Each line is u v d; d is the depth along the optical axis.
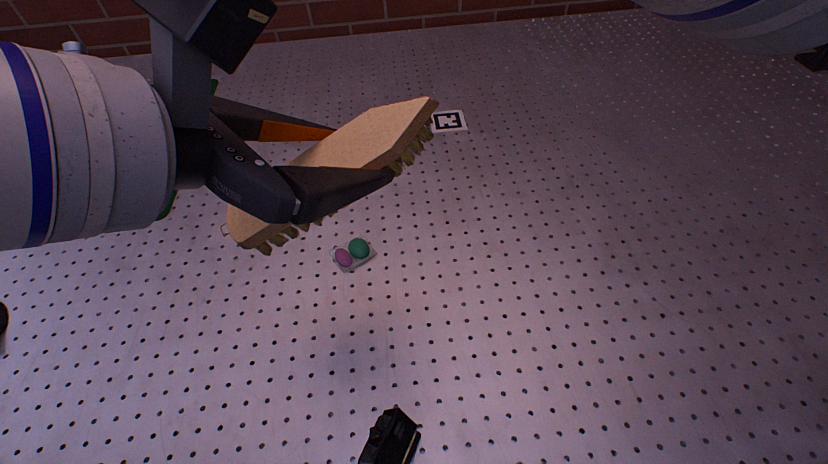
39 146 0.185
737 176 0.726
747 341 0.536
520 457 0.463
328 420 0.497
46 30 1.116
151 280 0.639
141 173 0.222
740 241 0.637
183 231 0.701
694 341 0.539
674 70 0.951
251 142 0.849
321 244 0.670
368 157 0.385
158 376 0.541
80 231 0.219
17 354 0.570
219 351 0.560
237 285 0.626
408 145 0.403
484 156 0.790
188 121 0.260
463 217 0.693
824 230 0.643
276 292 0.615
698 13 0.162
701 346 0.534
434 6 1.175
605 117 0.850
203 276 0.640
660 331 0.550
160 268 0.653
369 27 1.198
